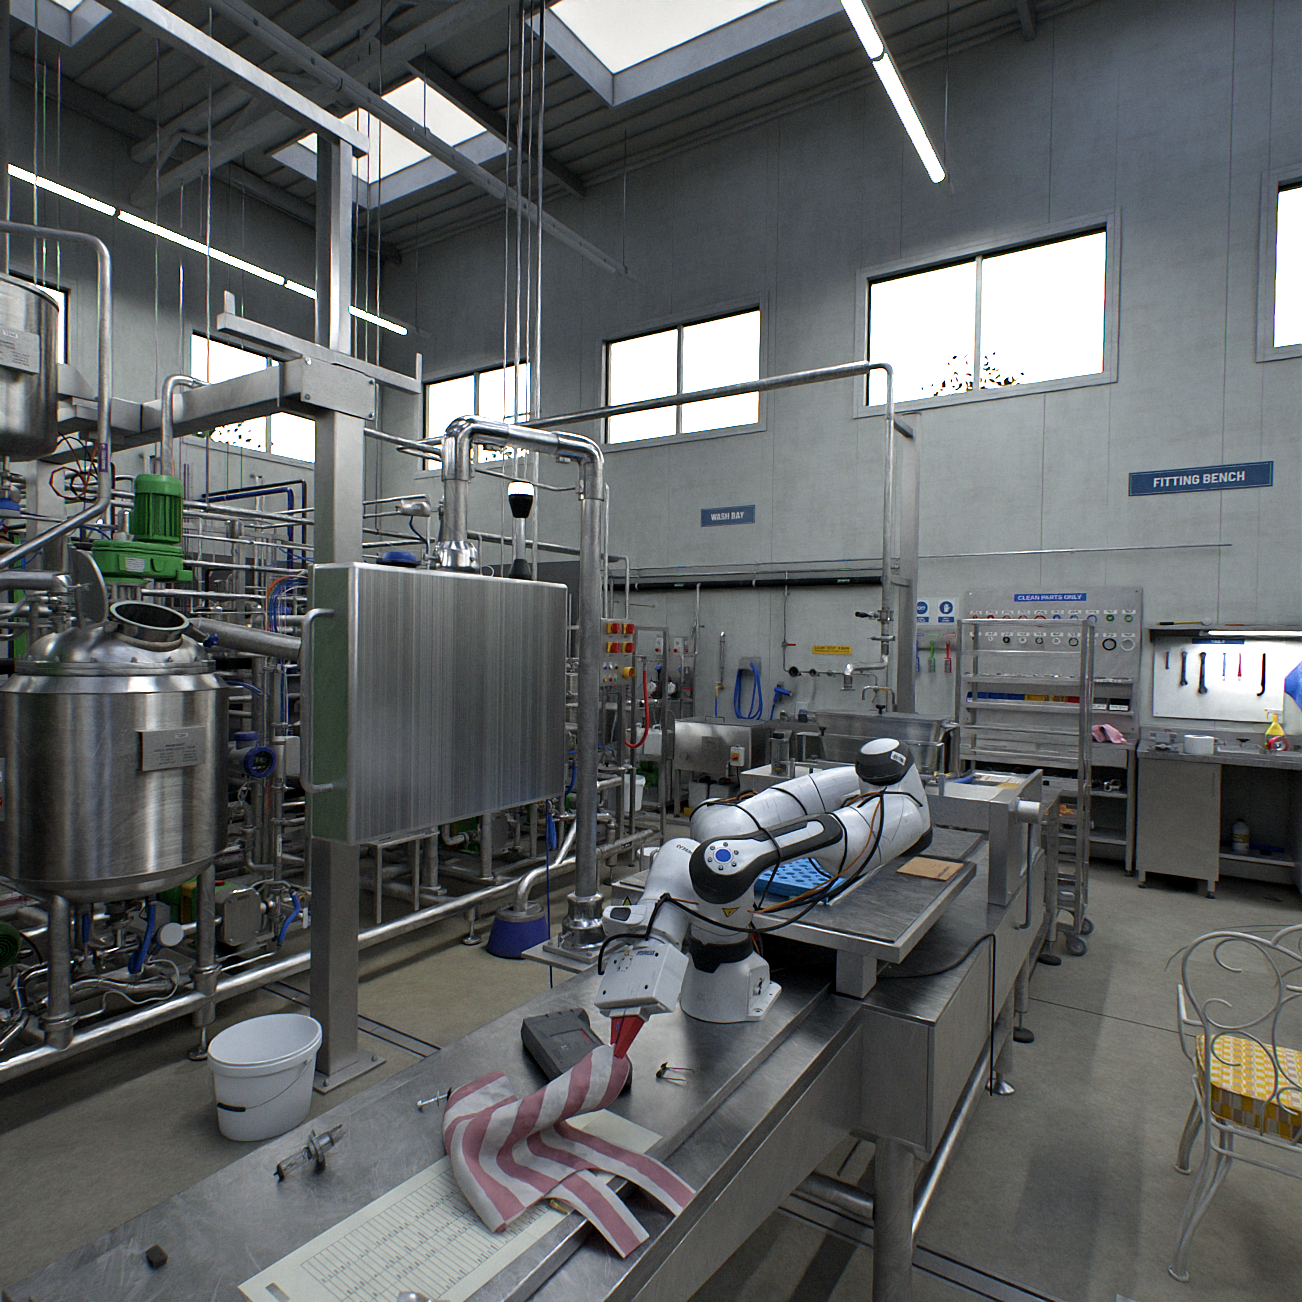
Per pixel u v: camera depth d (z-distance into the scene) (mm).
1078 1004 3534
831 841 1272
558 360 8803
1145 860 5217
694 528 7891
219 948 3255
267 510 9108
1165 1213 2236
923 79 6685
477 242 9453
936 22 6295
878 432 6905
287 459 9285
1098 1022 3368
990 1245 2107
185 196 8282
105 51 6804
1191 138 5690
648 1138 1139
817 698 7215
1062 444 6142
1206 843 5040
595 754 1885
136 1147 2451
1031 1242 2119
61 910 2577
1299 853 4889
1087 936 4366
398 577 1486
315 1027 2716
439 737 1578
